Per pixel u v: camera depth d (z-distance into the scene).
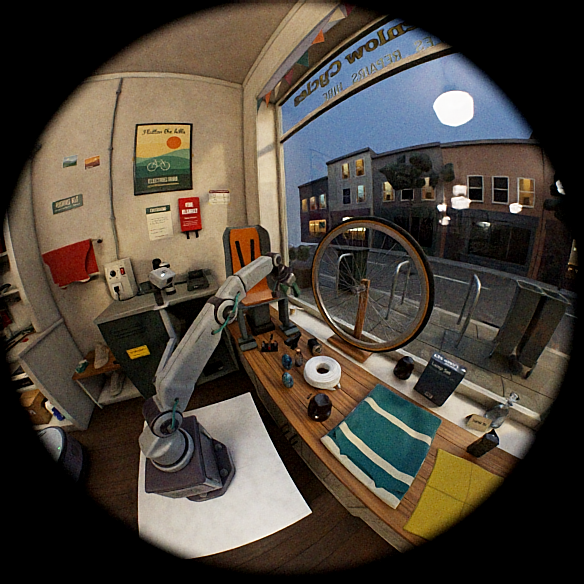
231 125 1.047
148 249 1.016
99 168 0.573
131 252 0.935
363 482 0.235
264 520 0.179
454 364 0.373
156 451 0.177
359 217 0.605
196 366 0.292
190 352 0.279
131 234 0.901
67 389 0.443
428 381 0.442
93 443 0.379
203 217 1.217
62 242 0.535
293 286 0.610
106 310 0.674
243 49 0.476
